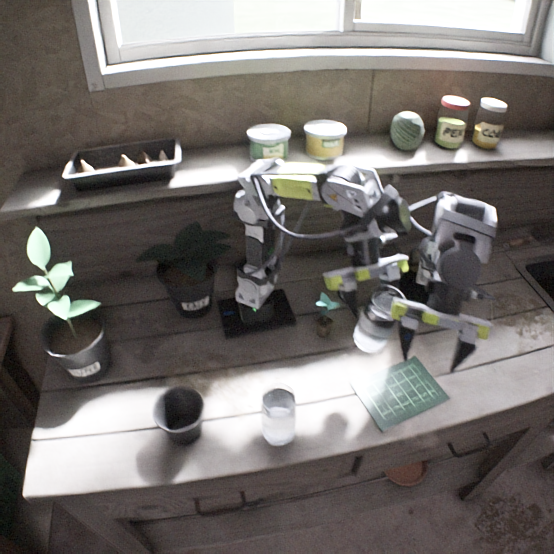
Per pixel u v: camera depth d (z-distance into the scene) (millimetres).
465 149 986
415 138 927
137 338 1004
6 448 1429
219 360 950
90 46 783
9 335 1151
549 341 971
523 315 1042
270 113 972
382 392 876
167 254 943
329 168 713
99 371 886
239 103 941
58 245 1050
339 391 885
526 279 1147
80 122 887
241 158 929
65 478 720
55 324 876
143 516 1246
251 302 980
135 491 728
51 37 753
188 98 909
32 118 852
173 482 729
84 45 778
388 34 961
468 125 1092
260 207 790
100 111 882
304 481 869
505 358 941
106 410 843
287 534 1399
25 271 1110
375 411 841
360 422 826
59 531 1365
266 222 819
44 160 922
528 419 956
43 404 846
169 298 1111
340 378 911
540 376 890
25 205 797
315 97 967
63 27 747
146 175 836
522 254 1246
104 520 886
